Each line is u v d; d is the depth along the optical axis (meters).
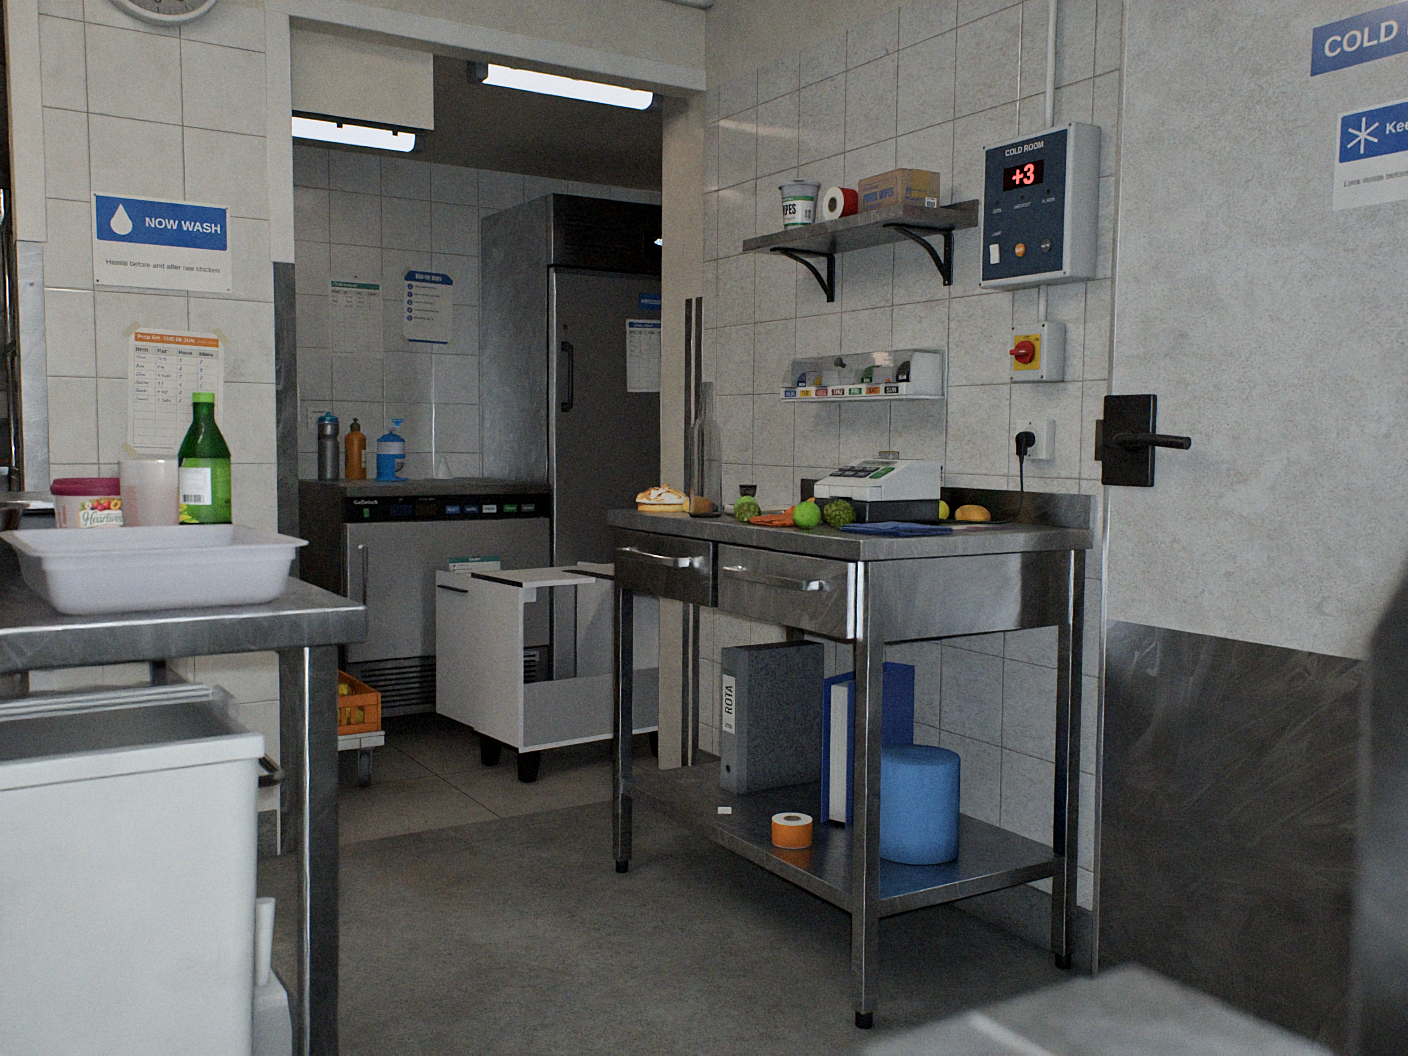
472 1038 2.290
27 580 1.408
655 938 2.742
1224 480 2.211
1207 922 2.267
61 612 1.276
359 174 4.922
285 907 2.910
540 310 4.699
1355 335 2.008
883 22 3.086
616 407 4.760
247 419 3.158
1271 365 2.130
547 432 4.688
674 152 3.942
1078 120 2.582
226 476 1.623
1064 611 2.550
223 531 1.589
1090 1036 0.394
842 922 2.843
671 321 3.986
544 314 4.670
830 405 3.302
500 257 5.004
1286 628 2.120
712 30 3.738
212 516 1.609
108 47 2.952
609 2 3.603
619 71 3.626
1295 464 2.098
